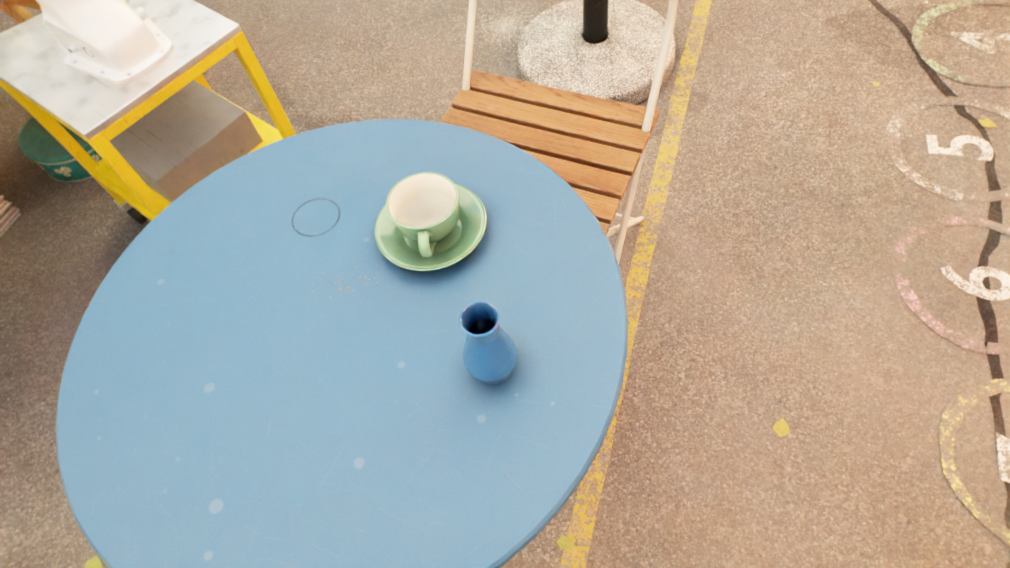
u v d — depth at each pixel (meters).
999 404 1.365
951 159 1.709
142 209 1.602
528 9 2.202
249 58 1.441
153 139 1.557
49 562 1.377
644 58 1.919
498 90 1.336
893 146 1.746
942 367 1.418
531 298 0.763
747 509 1.301
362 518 0.647
